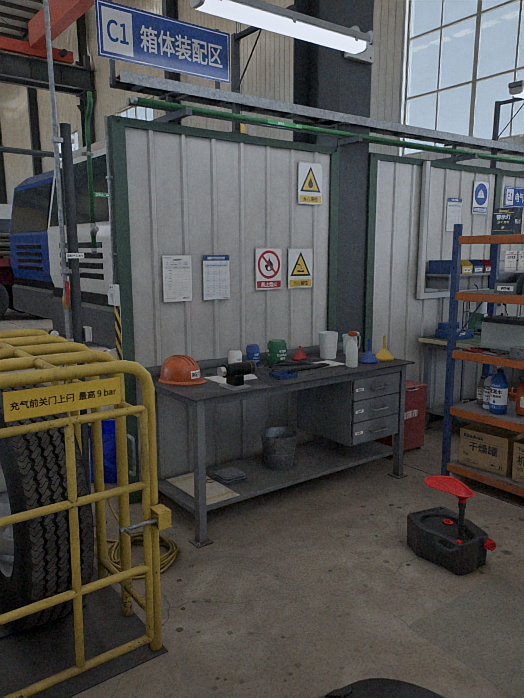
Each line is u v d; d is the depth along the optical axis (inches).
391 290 201.05
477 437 160.05
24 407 77.87
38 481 87.61
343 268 186.94
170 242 149.48
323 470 153.96
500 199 232.46
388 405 162.71
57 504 81.43
